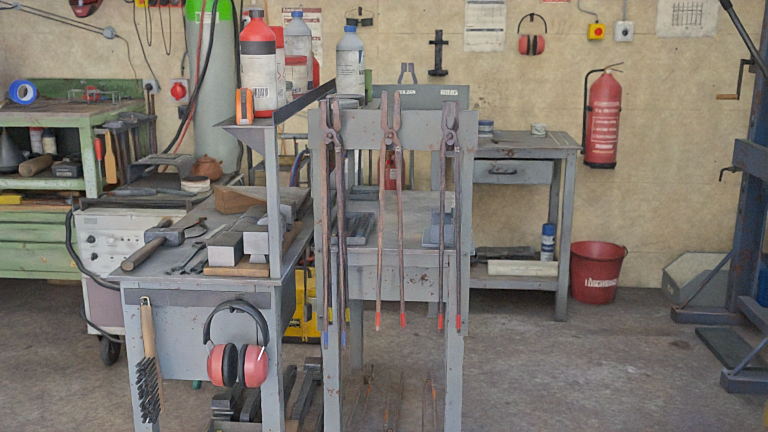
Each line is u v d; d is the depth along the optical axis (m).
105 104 3.591
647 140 3.767
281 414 1.743
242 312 1.658
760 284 3.666
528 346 3.271
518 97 3.764
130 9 3.811
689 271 3.904
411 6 3.689
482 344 3.291
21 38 3.901
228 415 2.300
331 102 1.835
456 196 1.746
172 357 1.768
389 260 1.900
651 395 2.849
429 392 2.461
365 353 3.204
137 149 3.634
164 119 3.954
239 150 3.650
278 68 1.732
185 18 3.751
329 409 2.030
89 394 2.859
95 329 2.952
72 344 3.294
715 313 3.481
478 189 3.911
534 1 3.633
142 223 2.837
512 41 3.693
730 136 3.727
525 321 3.537
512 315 3.608
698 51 3.630
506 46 3.702
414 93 2.411
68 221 2.899
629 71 3.684
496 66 3.732
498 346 3.271
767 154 3.007
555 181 3.779
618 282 3.983
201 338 1.748
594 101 3.601
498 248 3.874
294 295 2.172
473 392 2.872
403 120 1.762
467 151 1.776
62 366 3.088
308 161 3.776
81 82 3.675
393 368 2.629
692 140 3.748
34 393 2.867
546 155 3.335
